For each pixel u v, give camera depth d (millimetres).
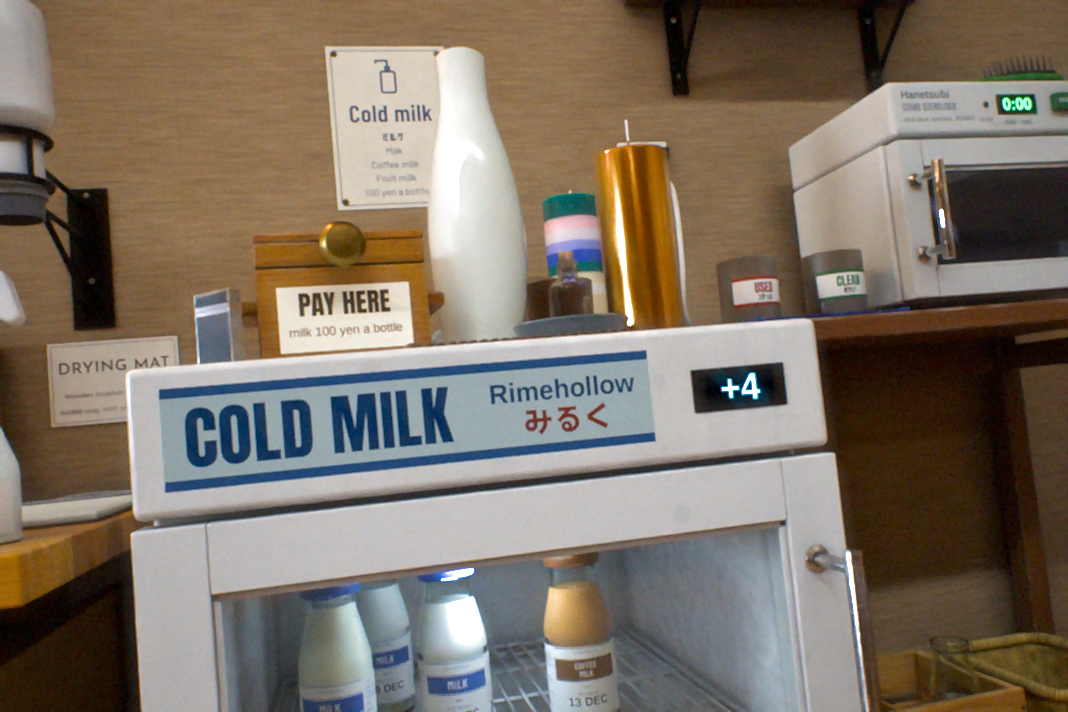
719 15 1175
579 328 653
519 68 1108
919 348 1150
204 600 497
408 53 1078
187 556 497
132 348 979
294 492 516
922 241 907
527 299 857
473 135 774
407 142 1068
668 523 559
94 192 984
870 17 1220
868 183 961
